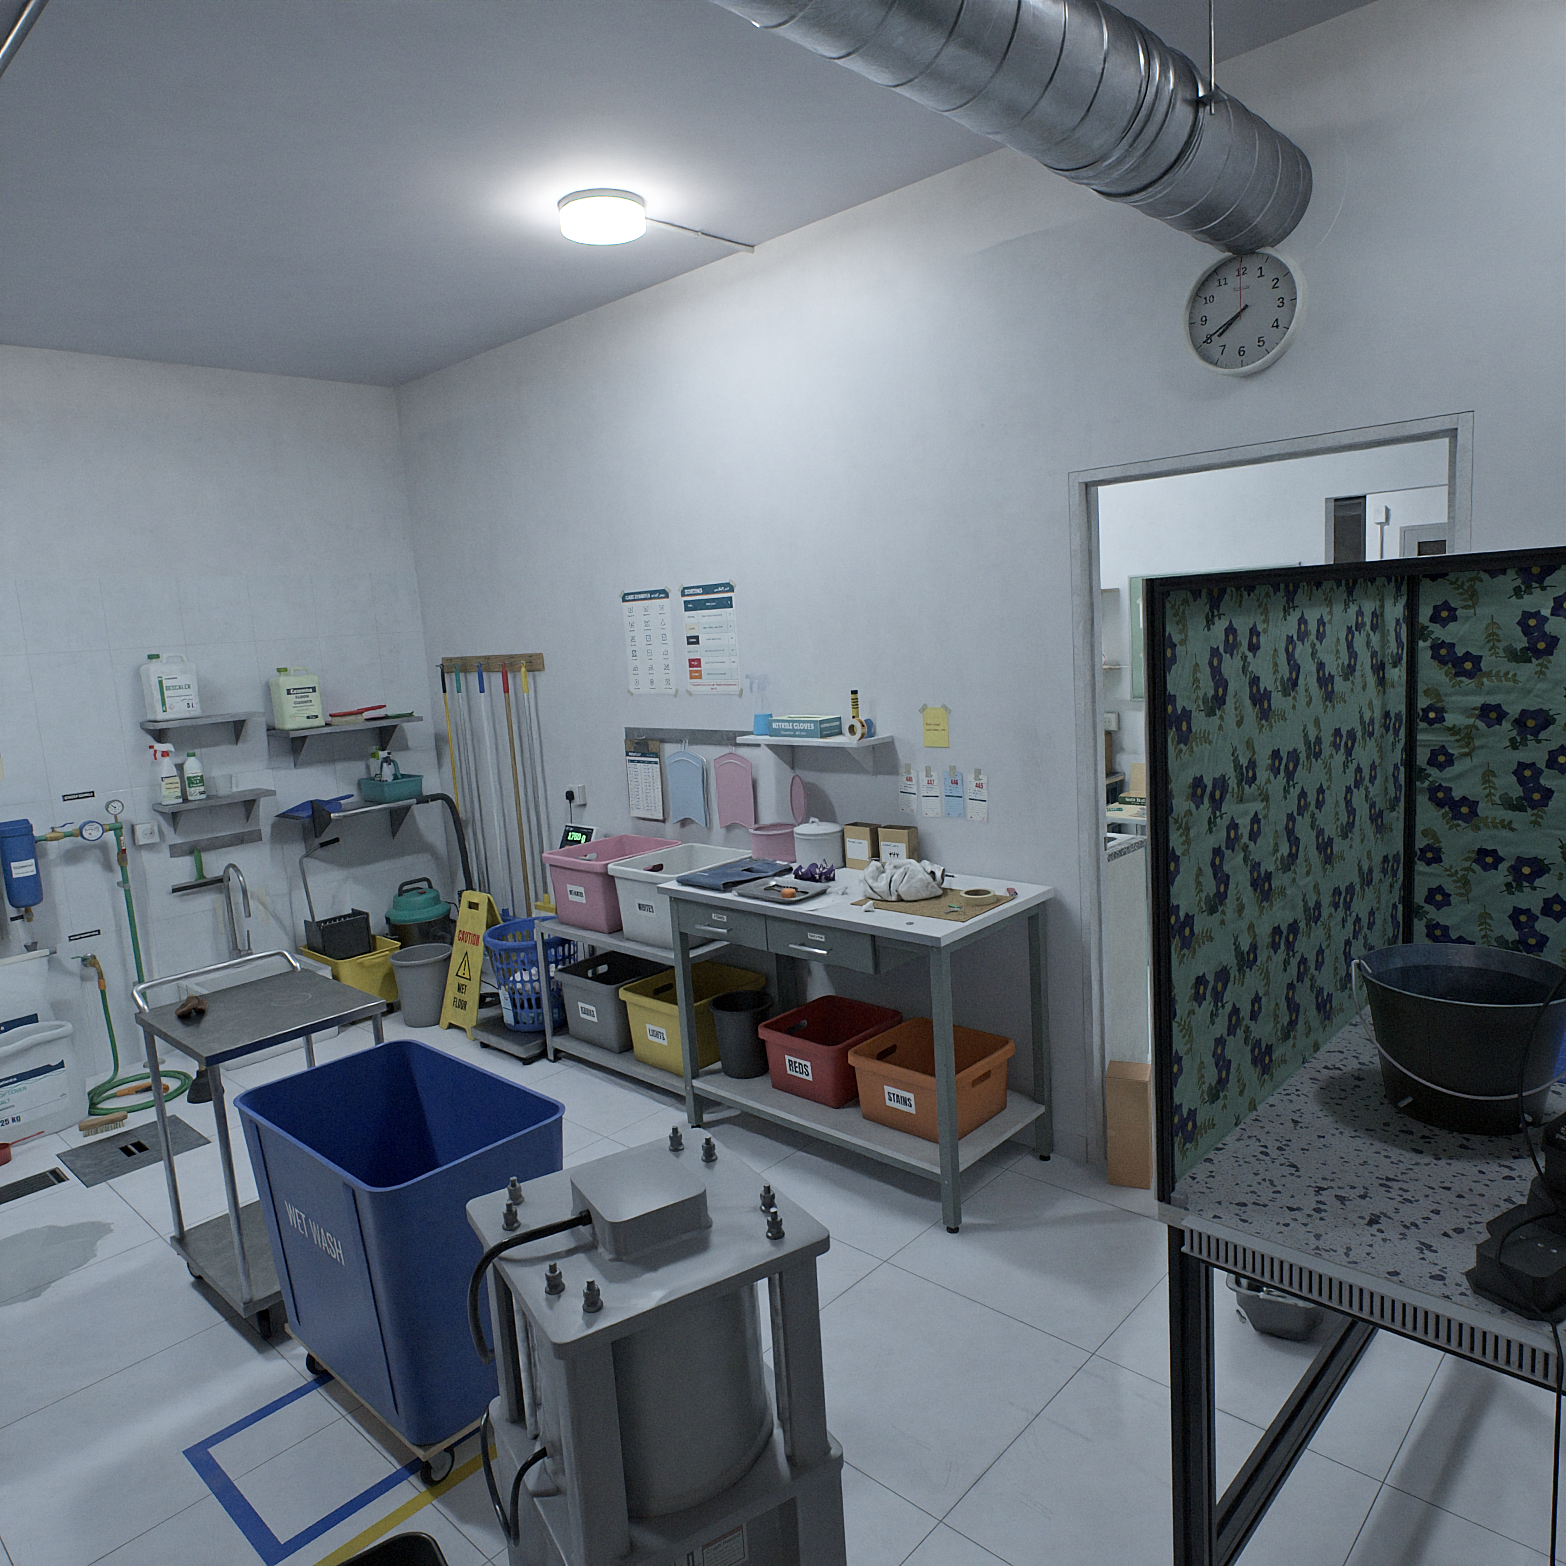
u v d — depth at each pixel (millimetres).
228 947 5088
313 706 5123
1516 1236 1405
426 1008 5007
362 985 5082
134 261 3547
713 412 4049
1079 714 3219
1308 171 2574
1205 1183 1681
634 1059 4236
